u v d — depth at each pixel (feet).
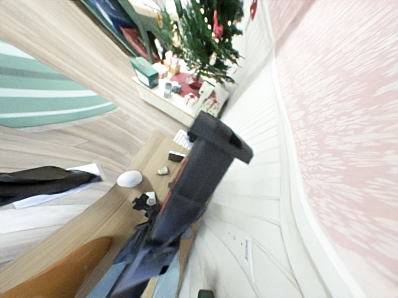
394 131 0.541
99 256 0.801
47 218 2.396
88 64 3.694
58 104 2.991
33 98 2.898
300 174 0.629
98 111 3.262
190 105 4.141
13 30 3.310
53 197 0.842
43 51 3.357
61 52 3.514
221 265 0.794
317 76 1.045
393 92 0.631
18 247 2.293
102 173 0.972
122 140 3.350
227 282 0.717
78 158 2.730
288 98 1.200
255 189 0.996
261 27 3.962
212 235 1.091
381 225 0.443
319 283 0.449
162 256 0.405
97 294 0.820
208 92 2.854
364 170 0.508
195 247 1.215
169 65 4.126
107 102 3.477
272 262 0.560
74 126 2.925
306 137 0.746
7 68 2.979
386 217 0.445
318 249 0.451
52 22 3.742
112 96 3.634
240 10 2.718
